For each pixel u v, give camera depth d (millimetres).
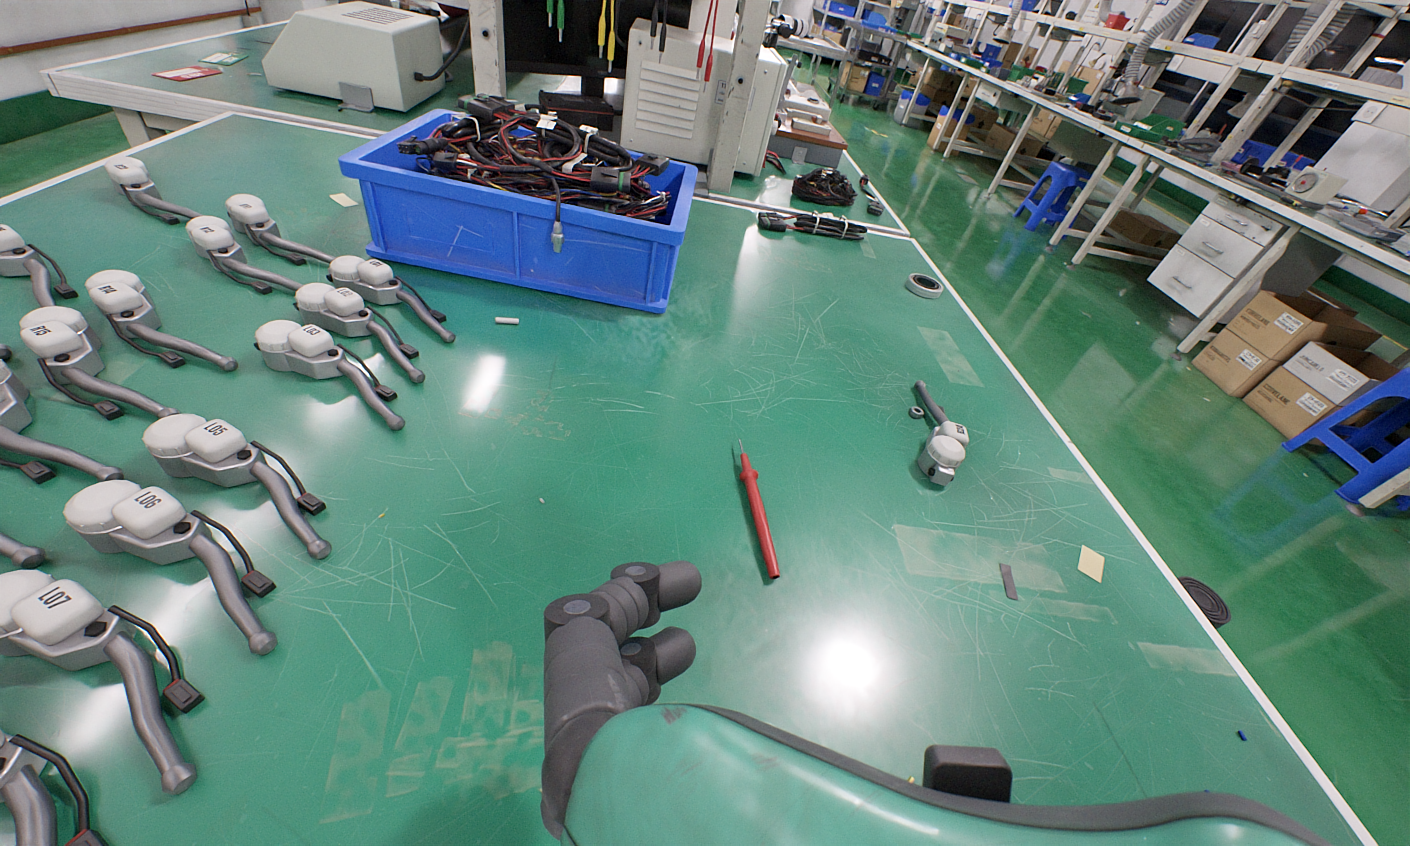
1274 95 3178
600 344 544
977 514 467
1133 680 373
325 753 254
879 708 323
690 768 97
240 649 279
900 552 418
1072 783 312
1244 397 2595
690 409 496
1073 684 361
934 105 7417
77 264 477
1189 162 2855
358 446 391
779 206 967
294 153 735
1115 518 501
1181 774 329
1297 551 1804
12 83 2113
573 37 1111
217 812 231
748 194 982
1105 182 6414
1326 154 5057
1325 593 1672
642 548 374
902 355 650
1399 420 2202
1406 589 1769
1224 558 1701
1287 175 2915
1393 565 1854
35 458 334
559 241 535
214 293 485
